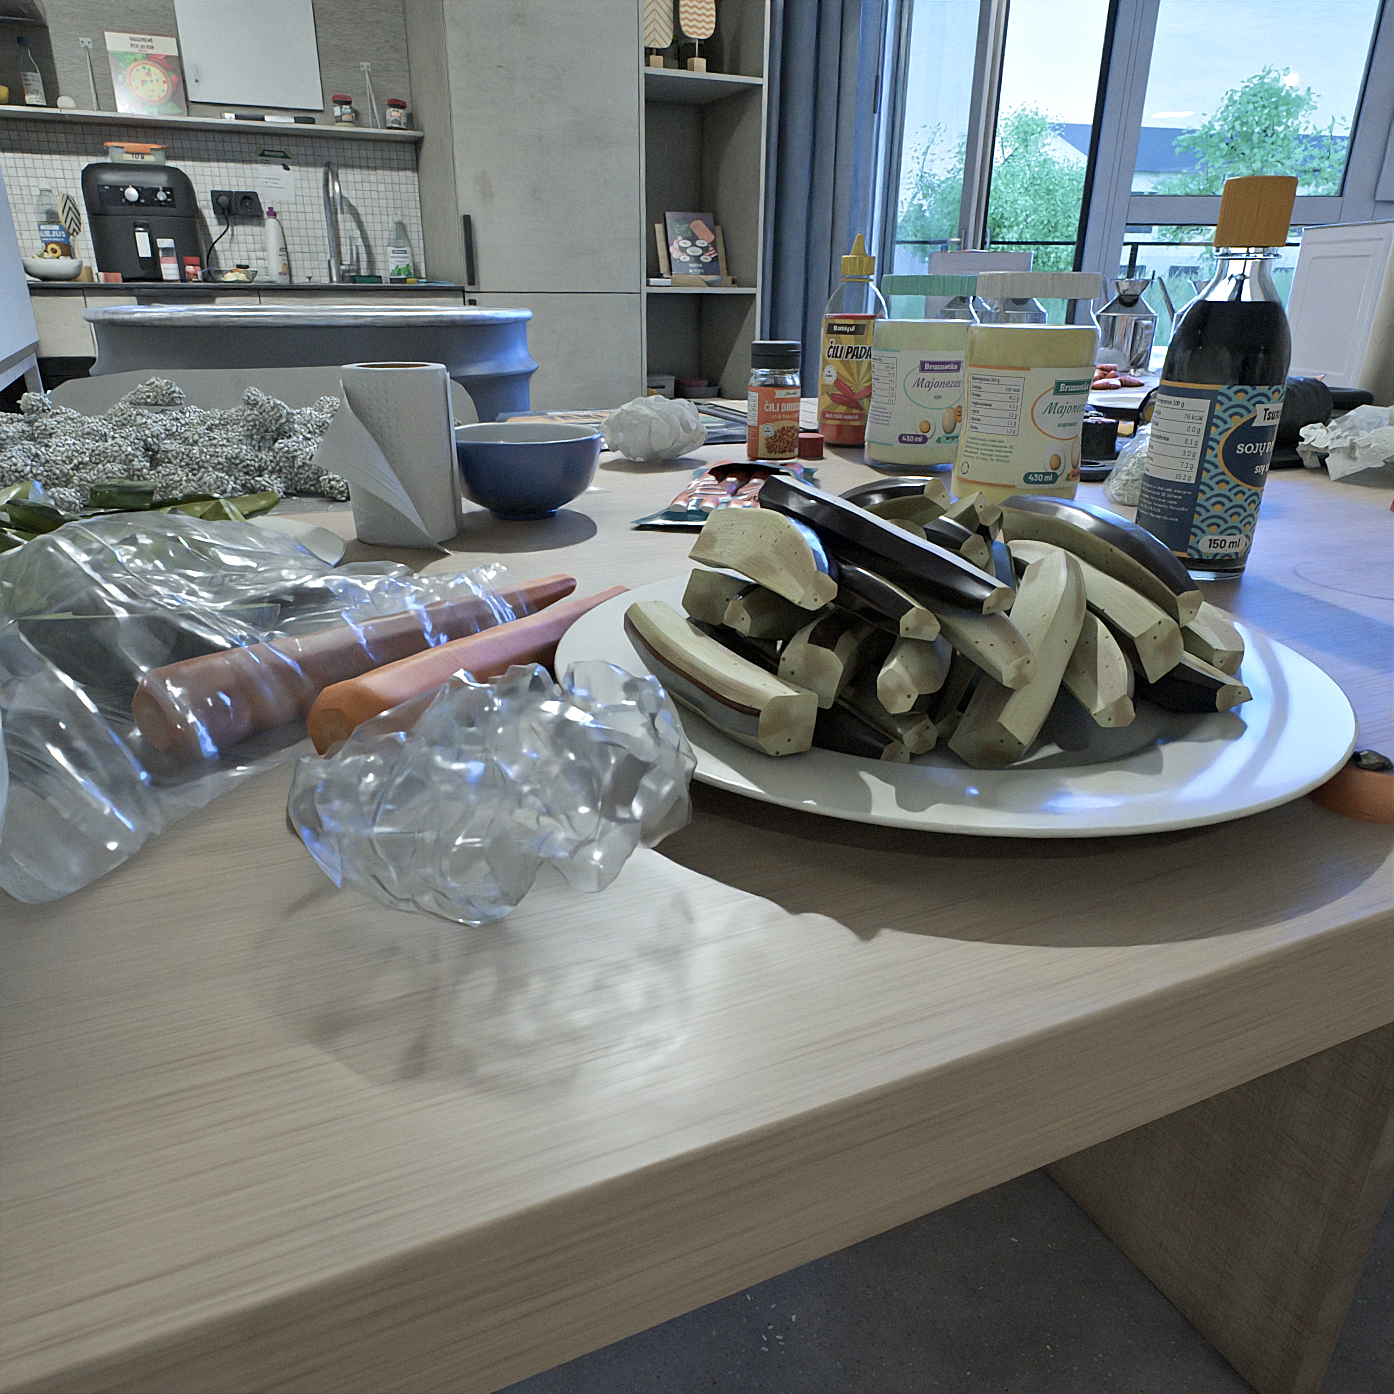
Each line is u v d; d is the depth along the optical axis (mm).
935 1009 215
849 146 3776
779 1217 194
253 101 3286
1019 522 406
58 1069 197
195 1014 212
